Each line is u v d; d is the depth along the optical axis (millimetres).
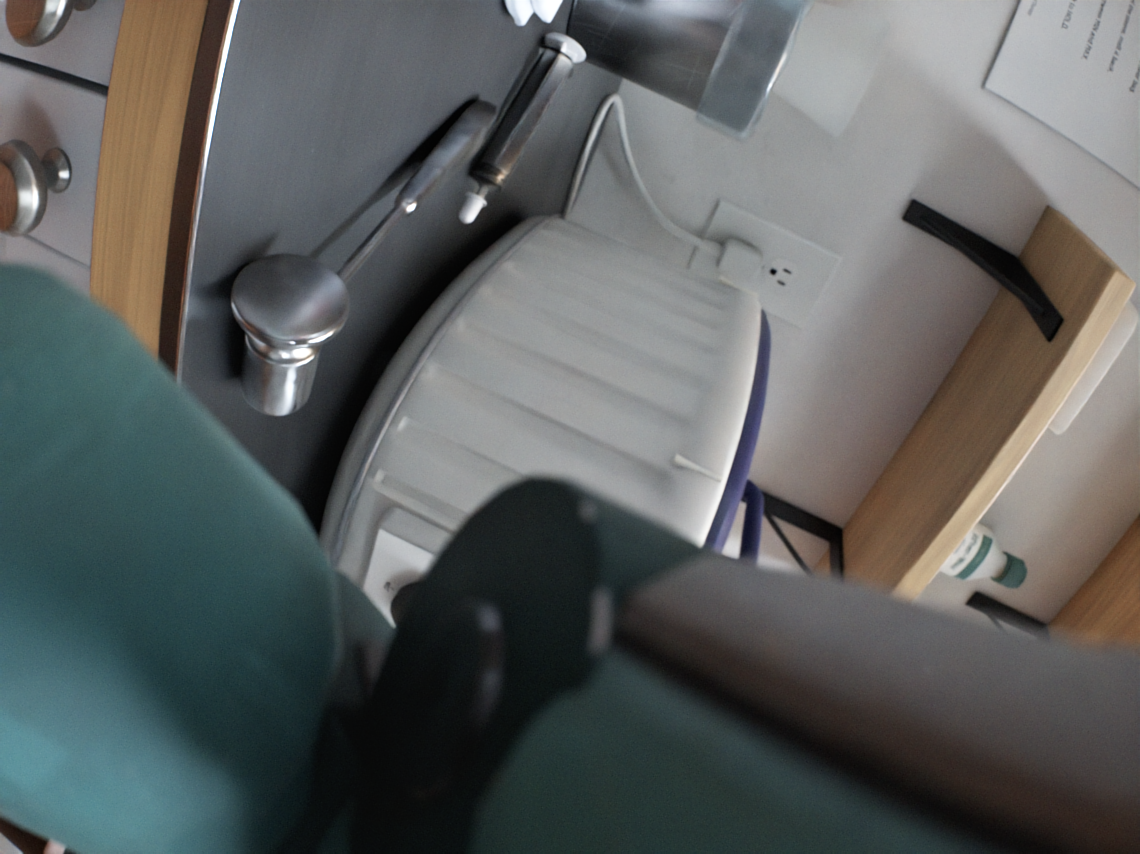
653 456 373
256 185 208
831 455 817
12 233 196
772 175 701
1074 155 607
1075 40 553
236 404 259
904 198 677
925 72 618
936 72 615
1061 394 532
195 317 209
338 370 343
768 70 404
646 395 394
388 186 302
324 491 400
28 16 158
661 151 718
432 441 369
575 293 450
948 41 598
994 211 656
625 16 412
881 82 634
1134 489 733
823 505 848
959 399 684
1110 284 483
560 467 364
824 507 848
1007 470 572
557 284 451
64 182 209
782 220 718
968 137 633
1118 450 720
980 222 665
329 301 225
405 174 313
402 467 363
